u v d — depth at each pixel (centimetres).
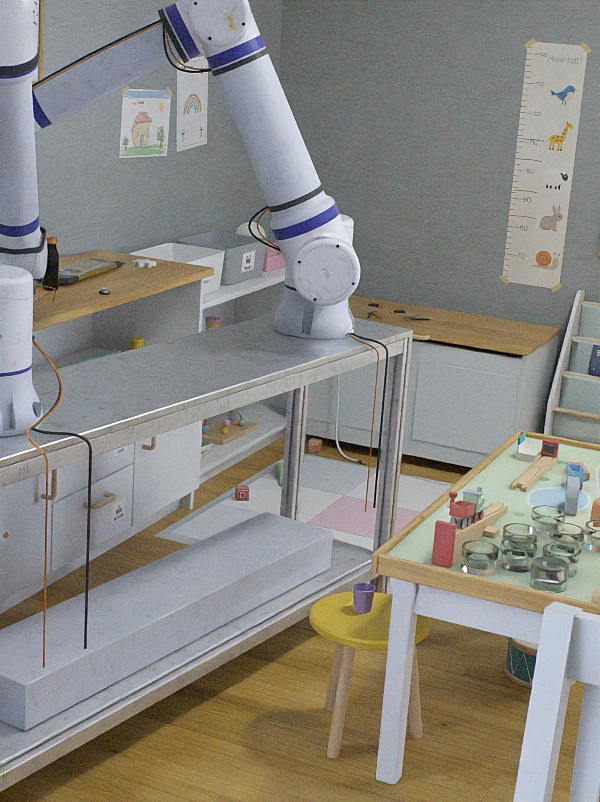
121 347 438.8
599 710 161.3
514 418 477.1
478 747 313.7
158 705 322.2
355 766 302.6
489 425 480.8
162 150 466.8
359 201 533.2
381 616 308.1
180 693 328.3
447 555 279.7
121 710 292.1
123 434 273.6
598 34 483.1
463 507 284.6
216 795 288.2
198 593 321.4
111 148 438.9
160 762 298.9
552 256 507.0
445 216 520.4
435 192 519.9
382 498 373.2
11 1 268.4
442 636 366.9
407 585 284.0
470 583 274.0
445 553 279.8
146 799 285.1
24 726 277.5
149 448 401.4
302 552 352.6
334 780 296.7
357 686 337.4
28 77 279.5
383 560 280.8
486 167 509.8
